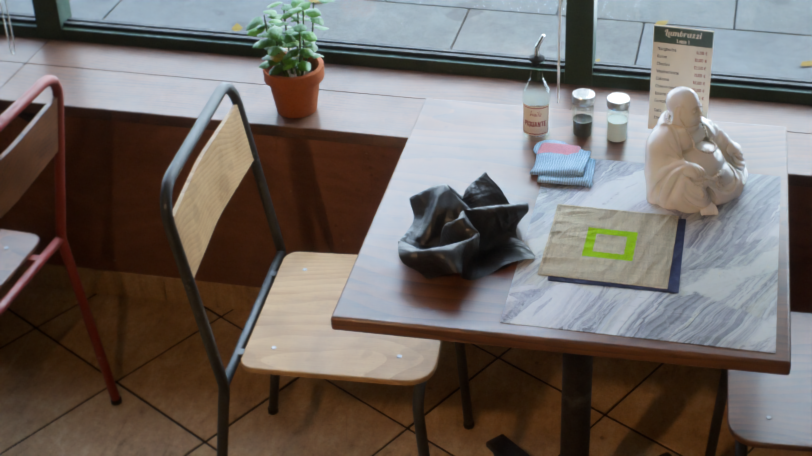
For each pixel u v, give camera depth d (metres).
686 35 2.472
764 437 2.346
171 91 2.997
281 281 2.711
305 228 3.207
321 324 2.598
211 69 3.083
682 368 3.192
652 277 2.236
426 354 2.526
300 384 3.139
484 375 3.169
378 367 2.495
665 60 2.507
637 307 2.173
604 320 2.145
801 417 2.389
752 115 2.921
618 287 2.217
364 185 3.117
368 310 2.165
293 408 3.072
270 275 2.750
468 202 2.352
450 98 2.977
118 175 3.221
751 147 2.586
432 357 2.519
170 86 3.016
